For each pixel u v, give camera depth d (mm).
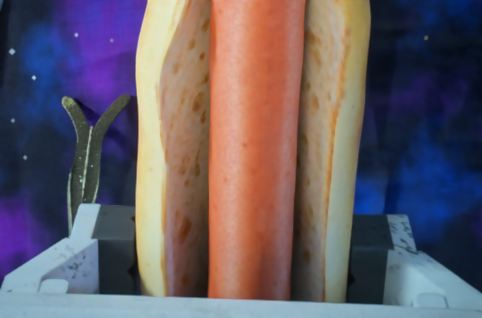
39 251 358
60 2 364
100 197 359
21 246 359
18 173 360
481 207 356
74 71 362
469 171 357
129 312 197
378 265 235
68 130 361
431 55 360
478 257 355
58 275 224
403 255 231
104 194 359
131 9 363
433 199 357
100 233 237
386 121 359
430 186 357
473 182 357
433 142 358
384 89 360
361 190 358
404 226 242
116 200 359
